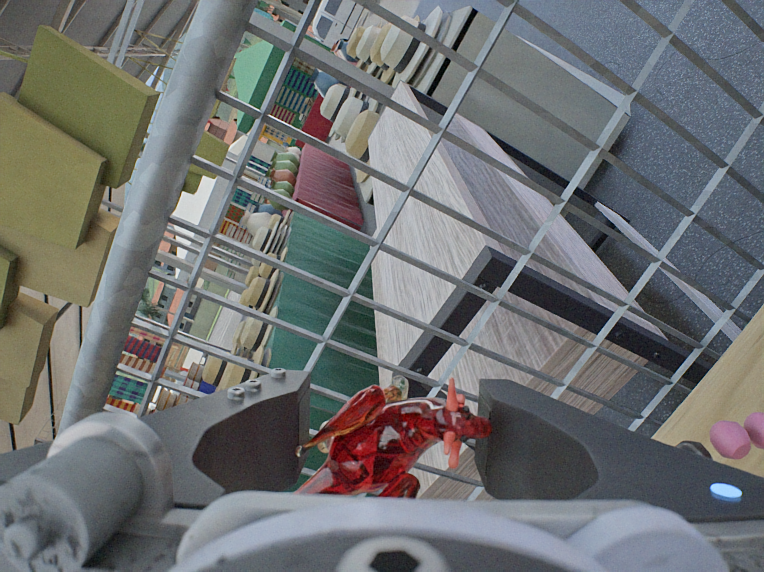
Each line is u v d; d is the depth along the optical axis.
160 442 0.062
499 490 0.118
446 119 0.352
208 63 0.305
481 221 0.525
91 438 0.058
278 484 0.117
